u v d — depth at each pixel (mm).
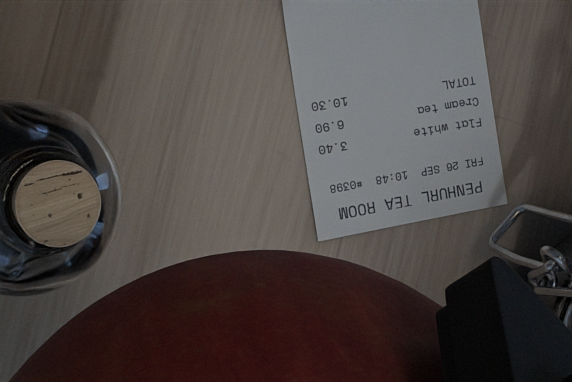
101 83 346
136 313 133
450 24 378
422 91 375
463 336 115
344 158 368
